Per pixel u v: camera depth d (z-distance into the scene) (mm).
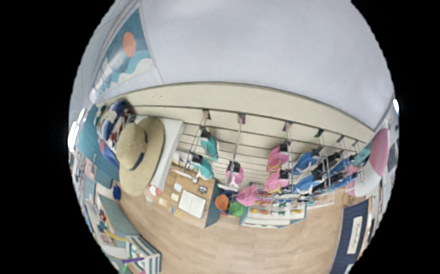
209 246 1386
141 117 539
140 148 356
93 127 712
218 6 152
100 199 717
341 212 1254
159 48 242
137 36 177
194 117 465
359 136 273
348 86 185
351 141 321
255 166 740
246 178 1016
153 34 196
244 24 184
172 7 138
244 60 261
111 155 905
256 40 211
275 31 179
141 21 137
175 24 185
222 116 426
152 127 469
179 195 1091
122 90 413
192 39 227
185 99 390
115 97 460
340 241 760
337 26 84
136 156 335
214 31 207
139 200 1713
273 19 157
